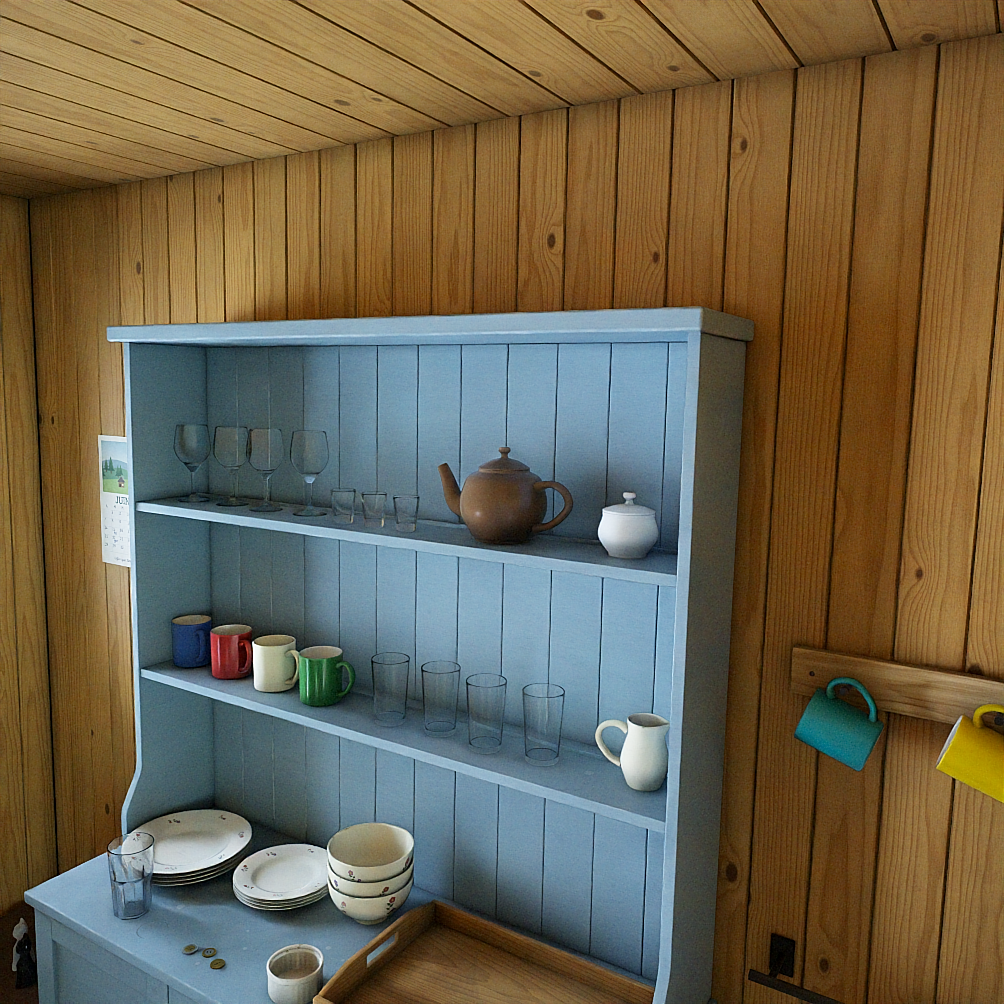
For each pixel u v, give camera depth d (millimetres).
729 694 1353
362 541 1434
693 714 1196
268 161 1763
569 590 1441
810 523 1264
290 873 1674
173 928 1538
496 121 1477
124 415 2092
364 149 1631
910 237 1161
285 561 1788
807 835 1309
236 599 1878
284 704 1600
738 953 1384
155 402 1764
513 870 1555
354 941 1513
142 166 1850
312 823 1817
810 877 1313
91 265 2102
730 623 1313
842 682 1186
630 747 1280
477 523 1336
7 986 1986
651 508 1351
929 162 1143
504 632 1518
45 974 1648
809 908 1317
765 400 1282
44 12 1085
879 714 1238
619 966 1457
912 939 1243
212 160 1788
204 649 1765
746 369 1292
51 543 2302
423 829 1658
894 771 1235
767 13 1047
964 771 1089
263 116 1488
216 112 1471
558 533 1442
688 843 1224
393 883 1521
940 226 1142
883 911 1260
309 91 1356
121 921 1555
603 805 1239
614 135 1368
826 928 1306
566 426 1416
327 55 1207
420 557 1601
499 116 1461
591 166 1393
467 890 1614
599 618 1417
